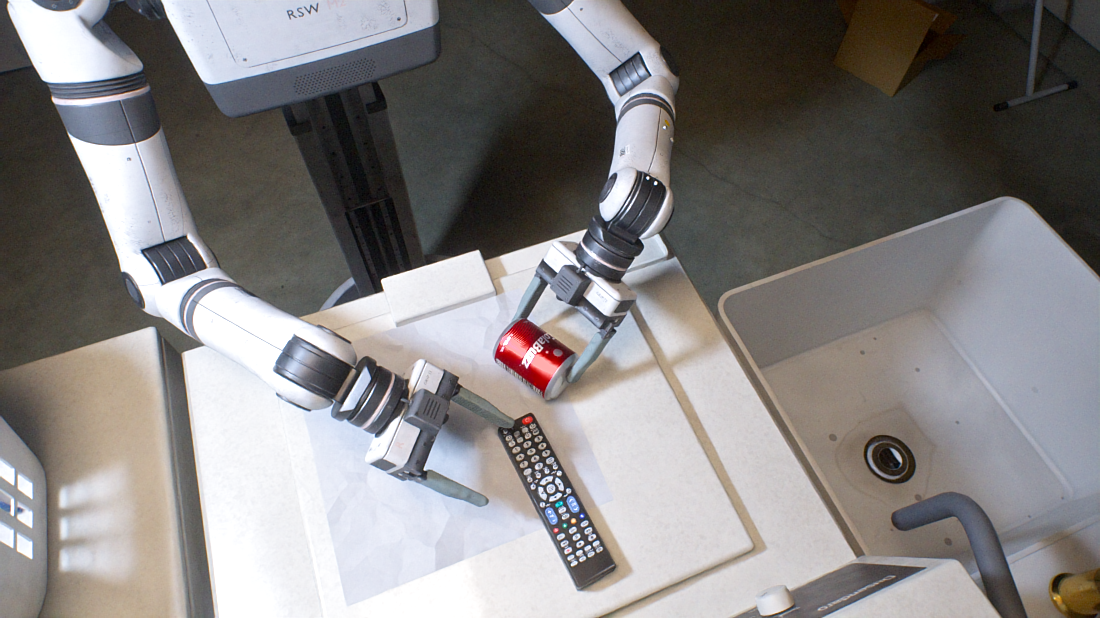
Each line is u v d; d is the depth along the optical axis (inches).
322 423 32.76
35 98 96.10
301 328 26.03
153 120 30.08
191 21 28.24
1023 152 94.12
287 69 31.68
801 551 30.71
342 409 25.92
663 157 31.73
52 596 29.16
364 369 26.29
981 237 47.69
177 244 32.43
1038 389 47.39
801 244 85.06
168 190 31.20
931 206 88.70
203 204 86.64
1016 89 100.88
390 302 35.68
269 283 80.57
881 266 45.51
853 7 98.30
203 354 35.34
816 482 35.20
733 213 87.47
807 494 32.07
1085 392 44.24
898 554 44.65
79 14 26.58
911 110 98.11
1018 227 45.43
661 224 29.49
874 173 91.56
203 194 87.50
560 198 88.25
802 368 51.68
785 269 83.01
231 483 31.84
